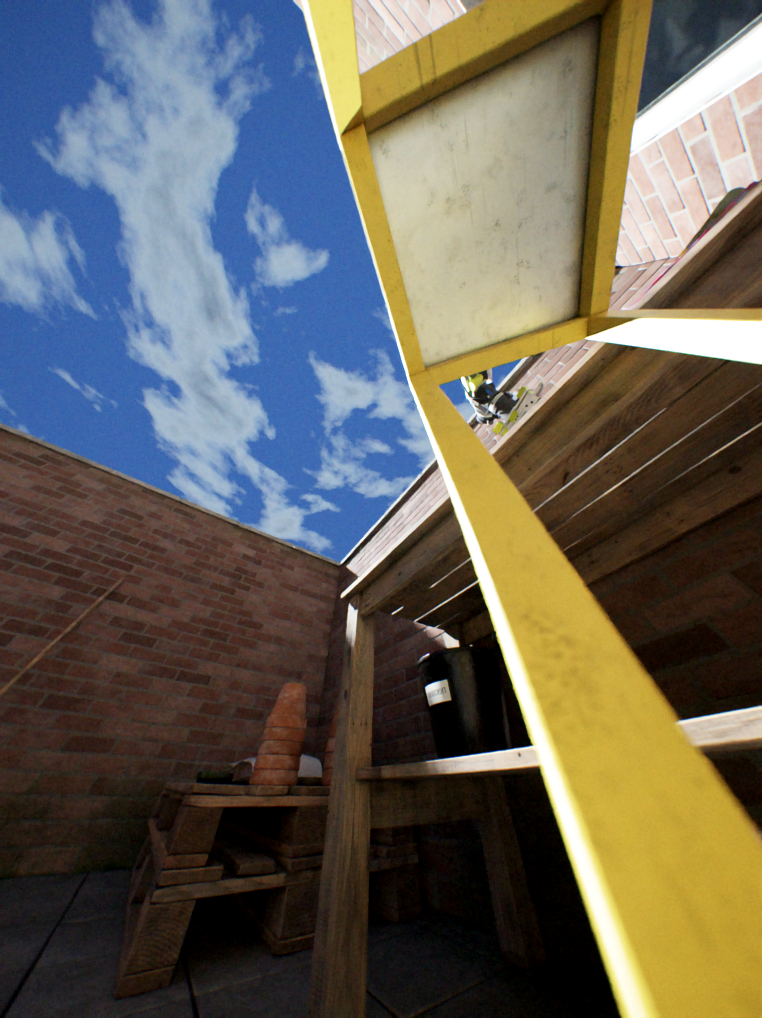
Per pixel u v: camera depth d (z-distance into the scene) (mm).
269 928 572
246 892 776
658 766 57
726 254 340
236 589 2160
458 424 241
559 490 644
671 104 686
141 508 2121
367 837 474
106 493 2027
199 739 1424
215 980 450
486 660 656
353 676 690
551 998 399
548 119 289
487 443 1646
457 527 620
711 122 628
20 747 1064
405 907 674
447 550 629
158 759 1283
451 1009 388
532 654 84
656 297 379
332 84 214
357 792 516
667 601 615
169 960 448
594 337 404
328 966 351
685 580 603
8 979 429
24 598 1372
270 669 1897
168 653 1609
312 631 2301
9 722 1087
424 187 330
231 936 588
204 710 1523
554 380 1351
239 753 1481
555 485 624
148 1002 398
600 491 639
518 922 504
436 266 387
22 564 1458
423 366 453
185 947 543
